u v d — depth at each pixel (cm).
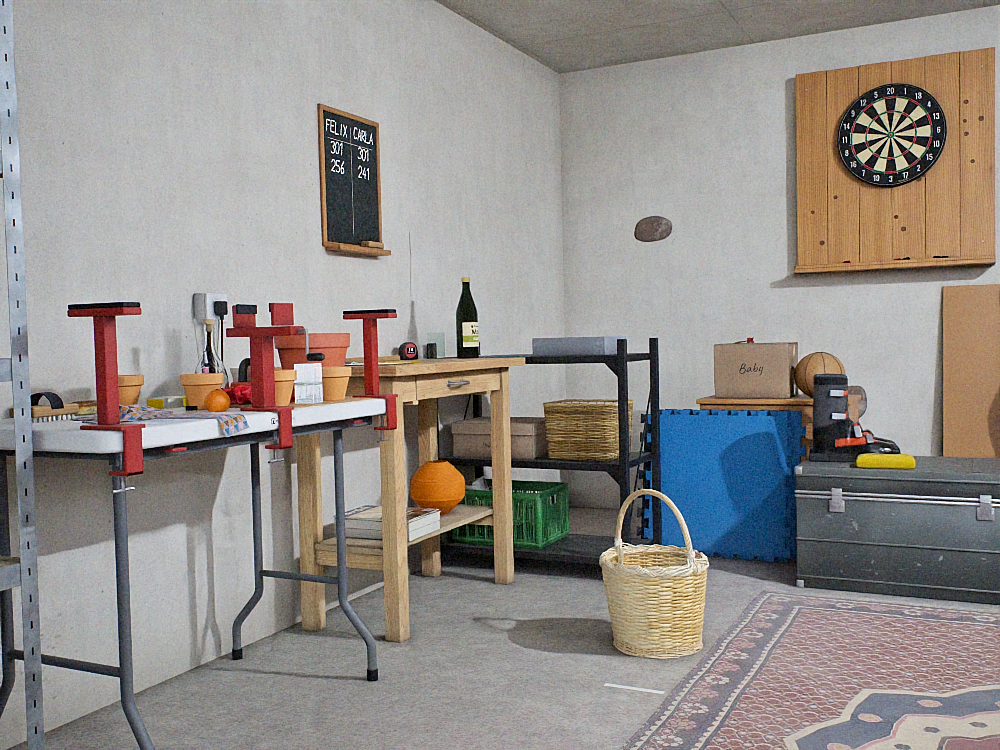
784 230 472.6
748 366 410.9
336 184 340.5
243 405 243.0
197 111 282.0
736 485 399.1
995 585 323.0
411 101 386.7
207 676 272.3
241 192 298.4
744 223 480.8
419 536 316.0
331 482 338.5
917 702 239.4
